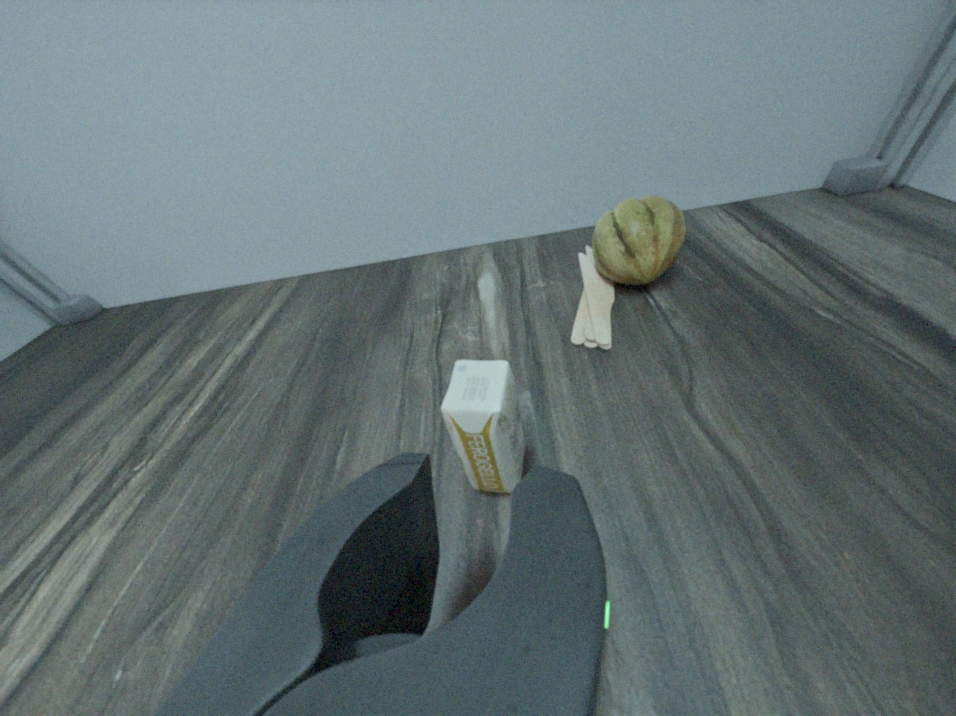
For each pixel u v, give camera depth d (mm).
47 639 229
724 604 181
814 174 475
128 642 219
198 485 299
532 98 415
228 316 522
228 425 348
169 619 224
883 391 251
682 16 366
